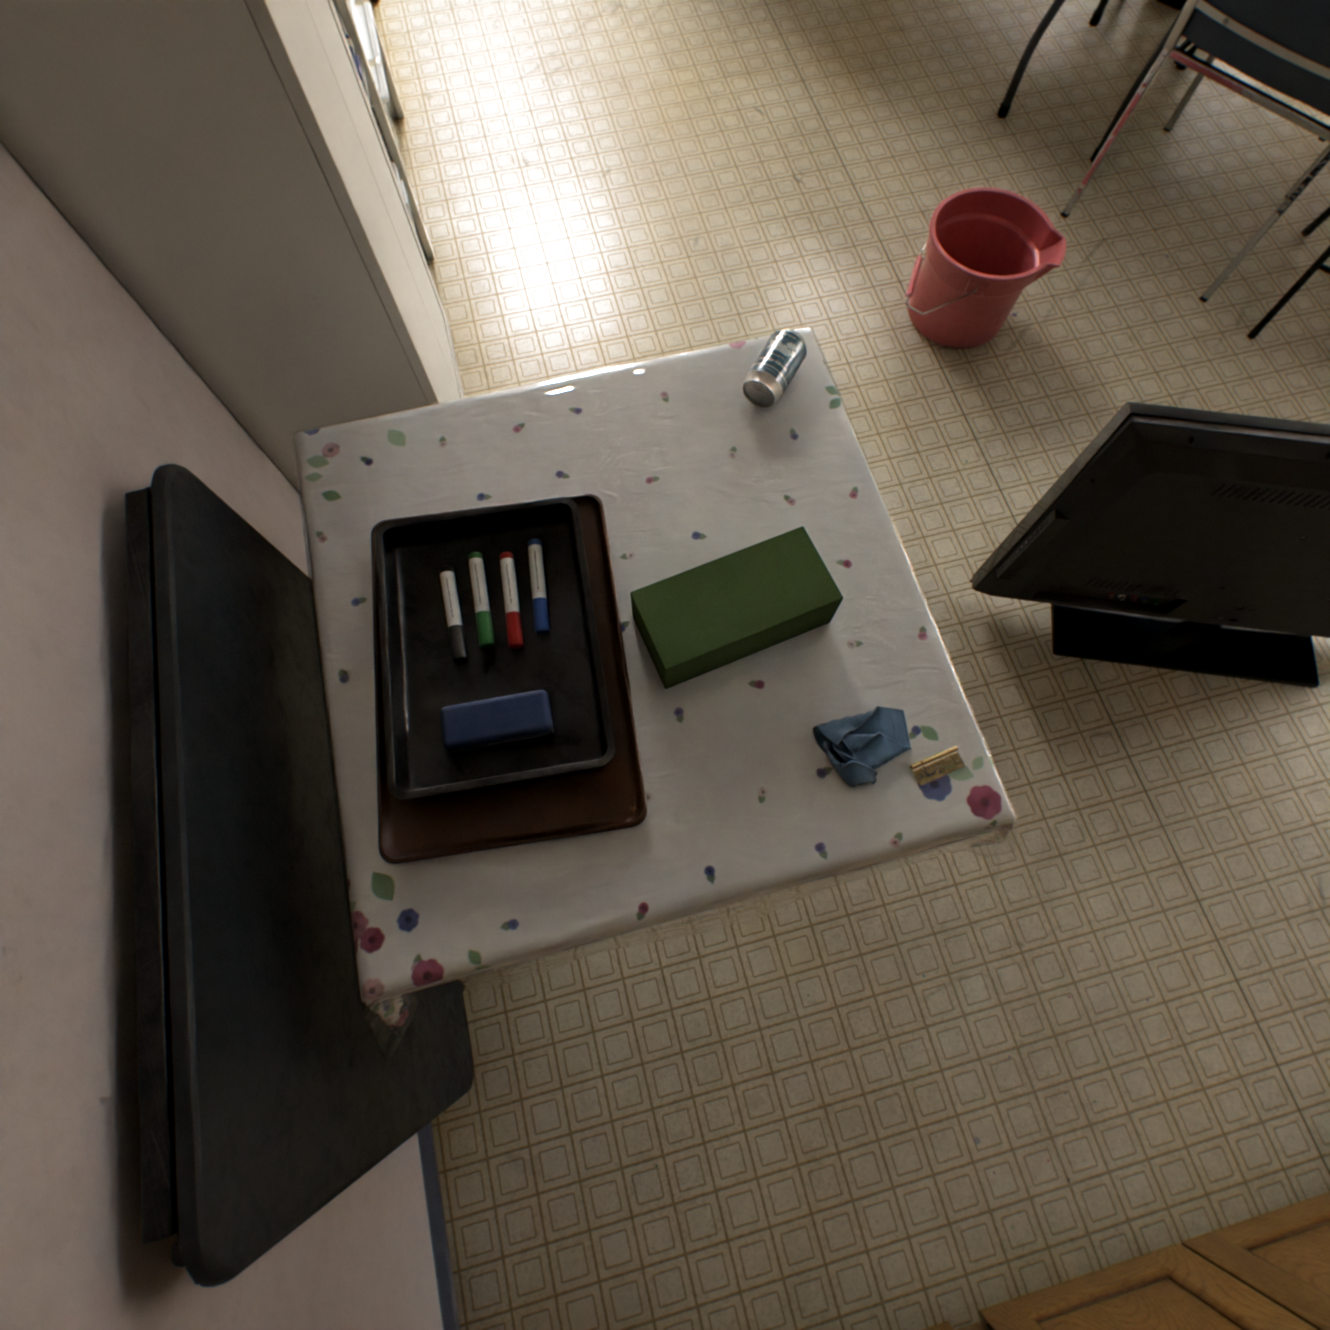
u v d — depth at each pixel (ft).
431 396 4.581
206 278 3.510
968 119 7.639
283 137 3.039
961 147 7.501
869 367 6.568
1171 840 5.197
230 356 3.943
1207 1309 3.566
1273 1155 4.561
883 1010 4.824
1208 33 5.708
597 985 4.867
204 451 3.858
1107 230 7.130
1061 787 5.319
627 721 2.940
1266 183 7.351
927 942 4.965
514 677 2.999
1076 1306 3.829
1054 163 7.431
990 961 4.927
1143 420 3.713
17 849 2.101
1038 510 4.631
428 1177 4.378
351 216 3.413
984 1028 4.791
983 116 7.655
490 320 6.726
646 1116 4.616
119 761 2.616
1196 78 7.105
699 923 4.999
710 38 8.047
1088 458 4.080
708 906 2.800
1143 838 5.201
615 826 2.782
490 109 7.657
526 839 2.765
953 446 6.292
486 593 3.076
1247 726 5.478
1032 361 6.598
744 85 7.797
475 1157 4.538
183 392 3.789
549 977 4.882
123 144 2.917
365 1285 3.388
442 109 7.654
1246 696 5.556
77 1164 2.040
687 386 3.532
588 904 2.741
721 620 2.846
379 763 2.858
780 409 3.489
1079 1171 4.528
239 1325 2.512
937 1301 4.308
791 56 7.954
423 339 4.701
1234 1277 3.715
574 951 4.936
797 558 2.937
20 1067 1.942
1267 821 5.245
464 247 7.020
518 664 3.018
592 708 2.956
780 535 2.971
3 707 2.175
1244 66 5.682
